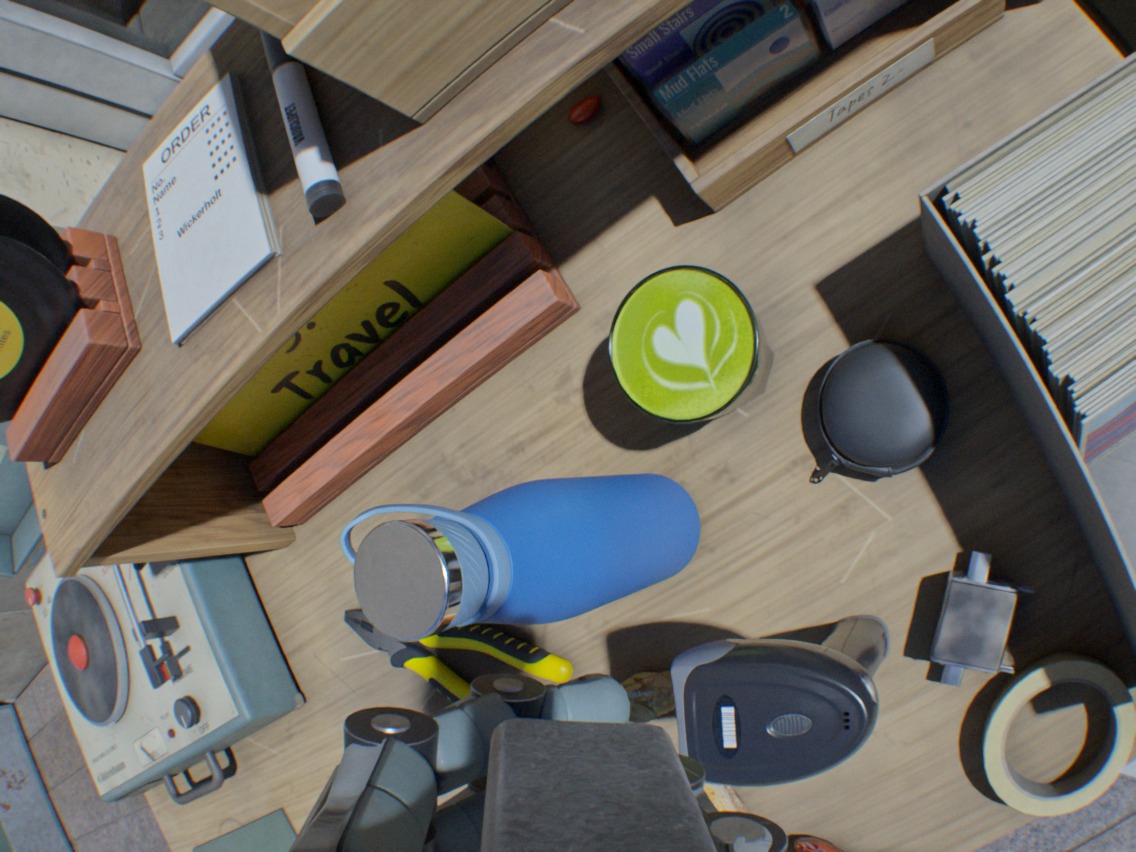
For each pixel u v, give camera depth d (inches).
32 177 33.20
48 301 14.53
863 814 17.89
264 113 14.55
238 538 23.95
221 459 25.16
